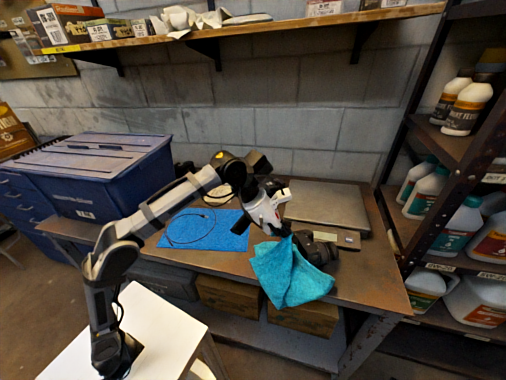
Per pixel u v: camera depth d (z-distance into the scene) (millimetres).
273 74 897
